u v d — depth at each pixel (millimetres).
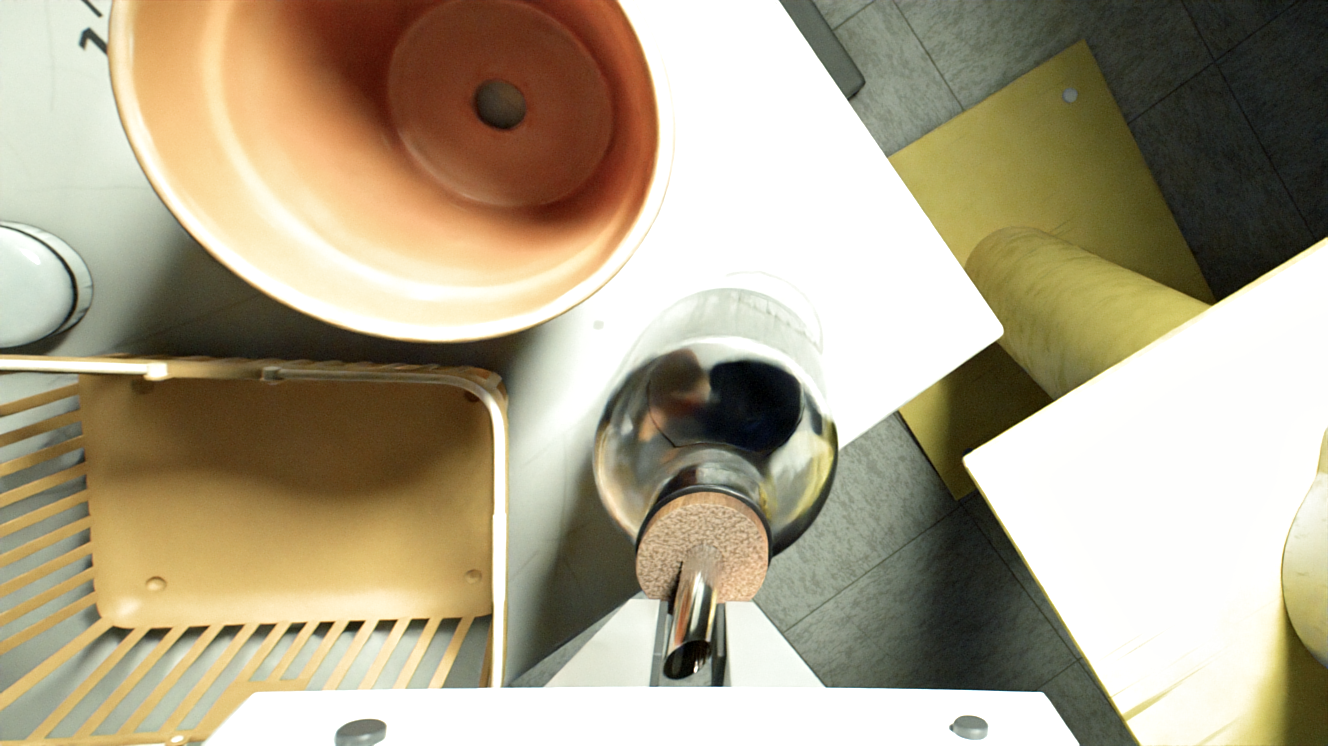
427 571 492
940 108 1387
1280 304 515
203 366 388
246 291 457
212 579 478
